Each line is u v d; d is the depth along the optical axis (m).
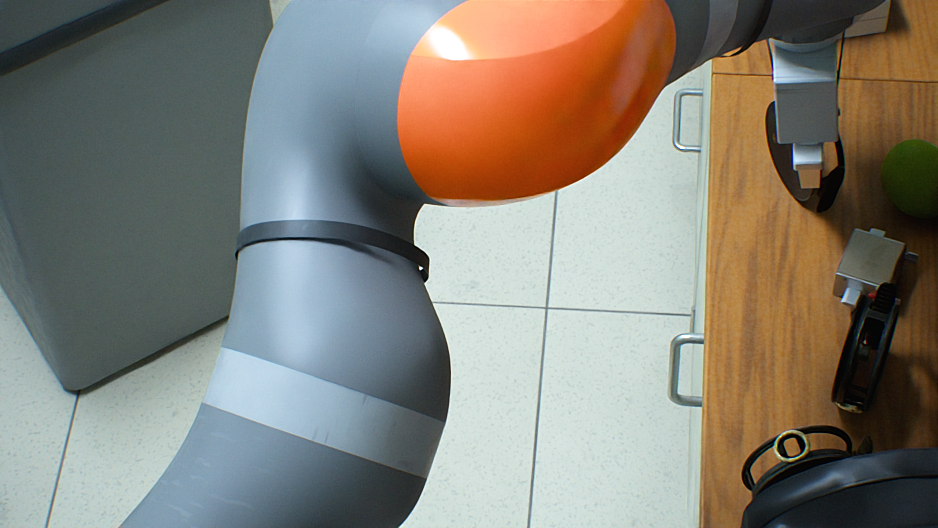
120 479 2.711
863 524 1.334
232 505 1.163
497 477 2.691
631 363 2.788
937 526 1.331
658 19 1.252
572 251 2.904
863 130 1.849
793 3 1.397
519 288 2.870
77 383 2.767
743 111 1.867
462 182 1.183
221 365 1.202
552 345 2.811
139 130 2.503
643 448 2.708
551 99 1.160
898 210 1.794
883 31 1.916
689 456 2.521
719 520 1.619
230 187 2.664
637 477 2.683
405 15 1.186
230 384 1.186
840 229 1.784
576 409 2.748
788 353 1.710
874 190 1.808
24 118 2.387
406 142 1.183
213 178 2.634
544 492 2.675
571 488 2.677
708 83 2.468
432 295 2.868
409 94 1.172
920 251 1.767
